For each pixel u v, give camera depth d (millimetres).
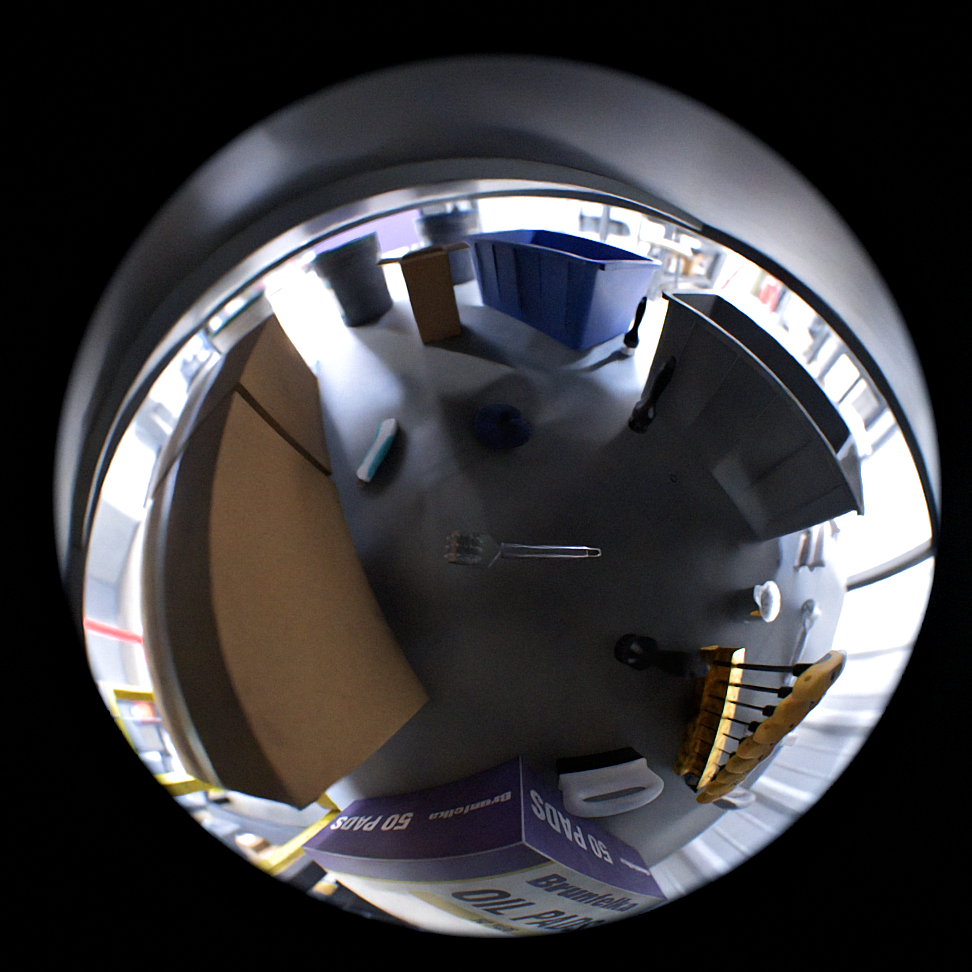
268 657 115
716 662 249
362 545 418
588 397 534
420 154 62
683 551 375
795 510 240
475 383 570
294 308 2331
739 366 248
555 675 313
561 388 549
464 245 448
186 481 147
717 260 1283
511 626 351
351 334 781
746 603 275
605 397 533
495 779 206
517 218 2645
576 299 465
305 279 3953
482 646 340
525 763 238
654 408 425
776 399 208
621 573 372
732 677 196
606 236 1295
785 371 291
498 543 408
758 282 2217
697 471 440
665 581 357
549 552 368
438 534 420
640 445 473
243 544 154
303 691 124
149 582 90
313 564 261
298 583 211
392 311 830
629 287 467
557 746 256
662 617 332
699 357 313
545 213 2686
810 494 200
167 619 77
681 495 420
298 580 214
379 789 206
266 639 125
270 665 111
